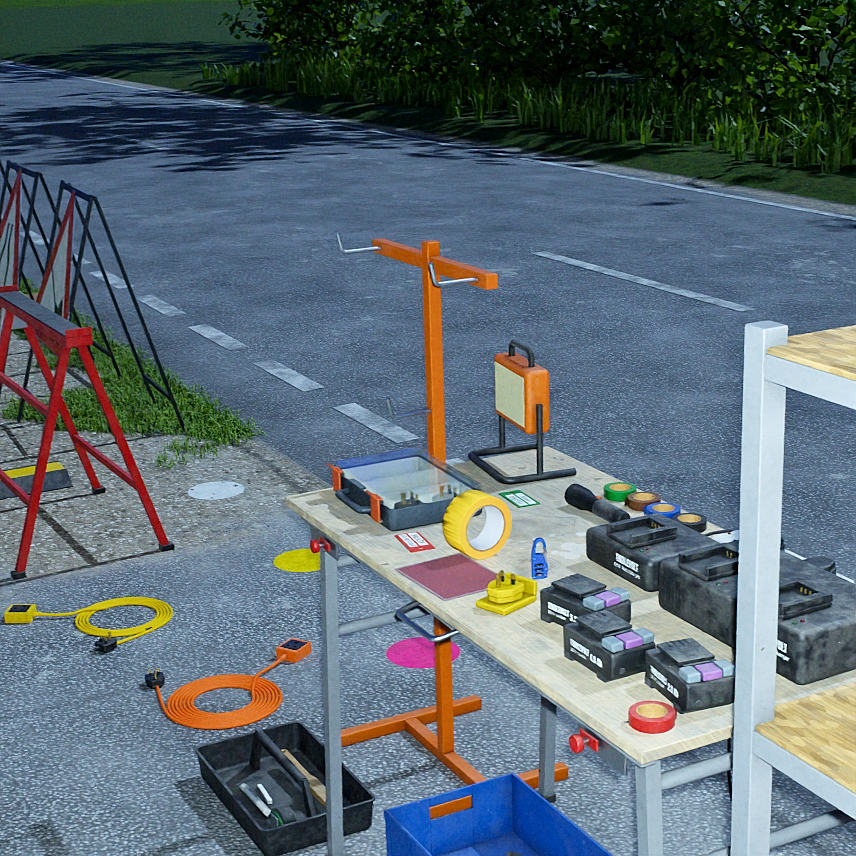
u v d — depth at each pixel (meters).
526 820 3.286
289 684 4.096
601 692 2.212
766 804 1.775
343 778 3.521
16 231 6.830
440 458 3.454
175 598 4.676
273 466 5.862
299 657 4.229
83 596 4.714
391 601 4.603
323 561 3.026
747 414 1.653
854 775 1.625
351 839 3.365
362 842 3.352
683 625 2.422
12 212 6.923
